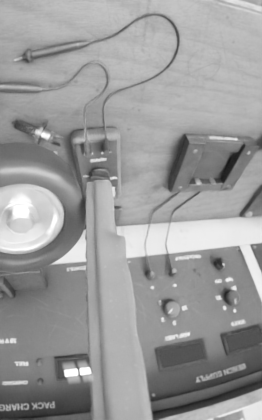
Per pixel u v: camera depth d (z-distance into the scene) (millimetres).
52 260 121
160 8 293
